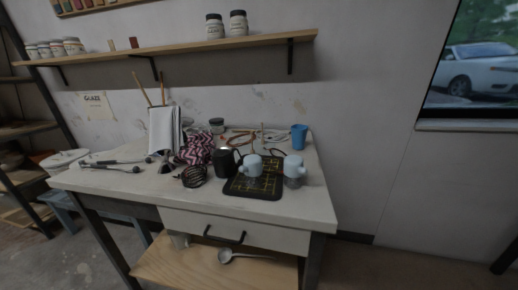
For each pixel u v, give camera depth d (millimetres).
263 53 802
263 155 645
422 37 647
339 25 692
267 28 756
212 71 897
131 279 864
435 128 747
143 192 482
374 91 758
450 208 893
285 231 411
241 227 444
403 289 890
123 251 1170
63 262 1122
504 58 4718
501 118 782
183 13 814
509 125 702
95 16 927
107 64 1035
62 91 1220
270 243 443
